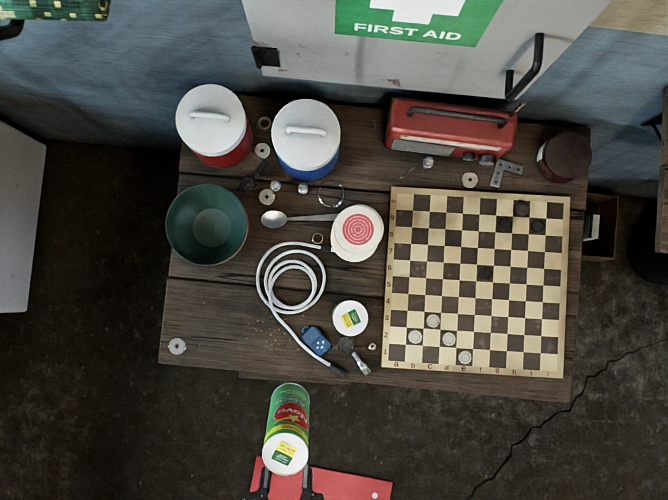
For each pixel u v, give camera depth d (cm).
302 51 78.8
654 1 85.6
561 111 135.4
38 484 208.9
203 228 138.3
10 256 193.0
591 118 138.0
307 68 84.5
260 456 209.2
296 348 138.2
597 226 202.7
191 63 128.2
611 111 132.1
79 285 212.6
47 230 213.5
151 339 211.7
